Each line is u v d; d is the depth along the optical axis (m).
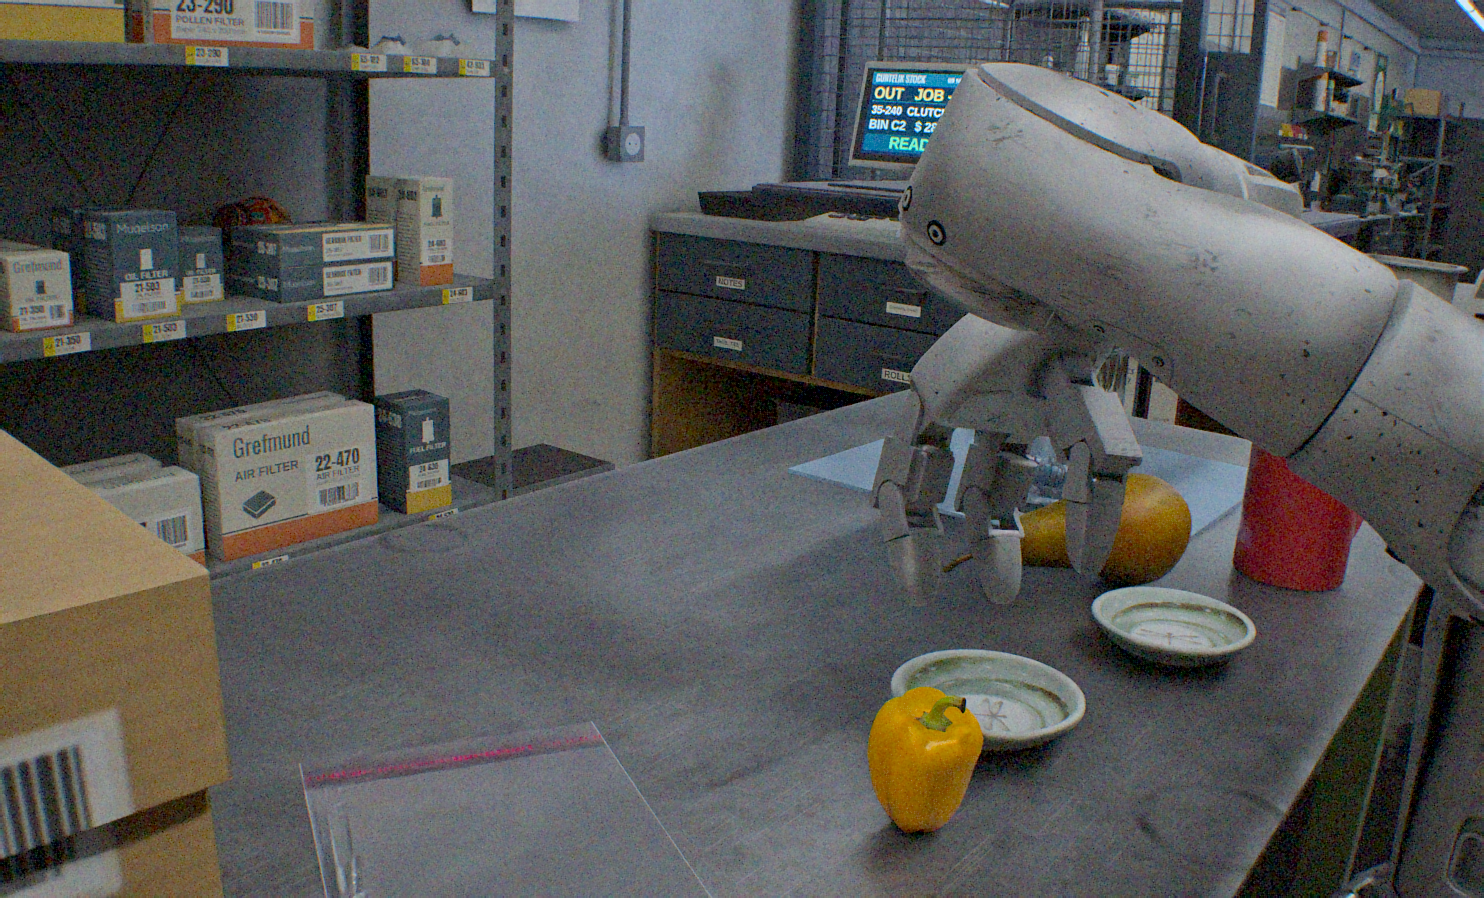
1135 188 0.338
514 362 2.754
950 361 0.546
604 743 0.573
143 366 2.049
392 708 0.593
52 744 0.217
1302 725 0.617
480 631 0.688
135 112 1.937
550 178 2.720
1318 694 0.654
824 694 0.635
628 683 0.636
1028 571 0.827
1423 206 9.512
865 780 0.552
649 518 0.897
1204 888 0.475
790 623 0.723
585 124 2.768
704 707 0.614
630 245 2.973
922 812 0.492
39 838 0.218
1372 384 0.318
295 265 1.766
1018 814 0.528
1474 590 0.328
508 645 0.672
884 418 1.235
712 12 3.024
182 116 2.006
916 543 0.567
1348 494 0.339
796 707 0.619
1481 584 0.325
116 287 1.548
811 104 3.310
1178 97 2.693
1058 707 0.601
